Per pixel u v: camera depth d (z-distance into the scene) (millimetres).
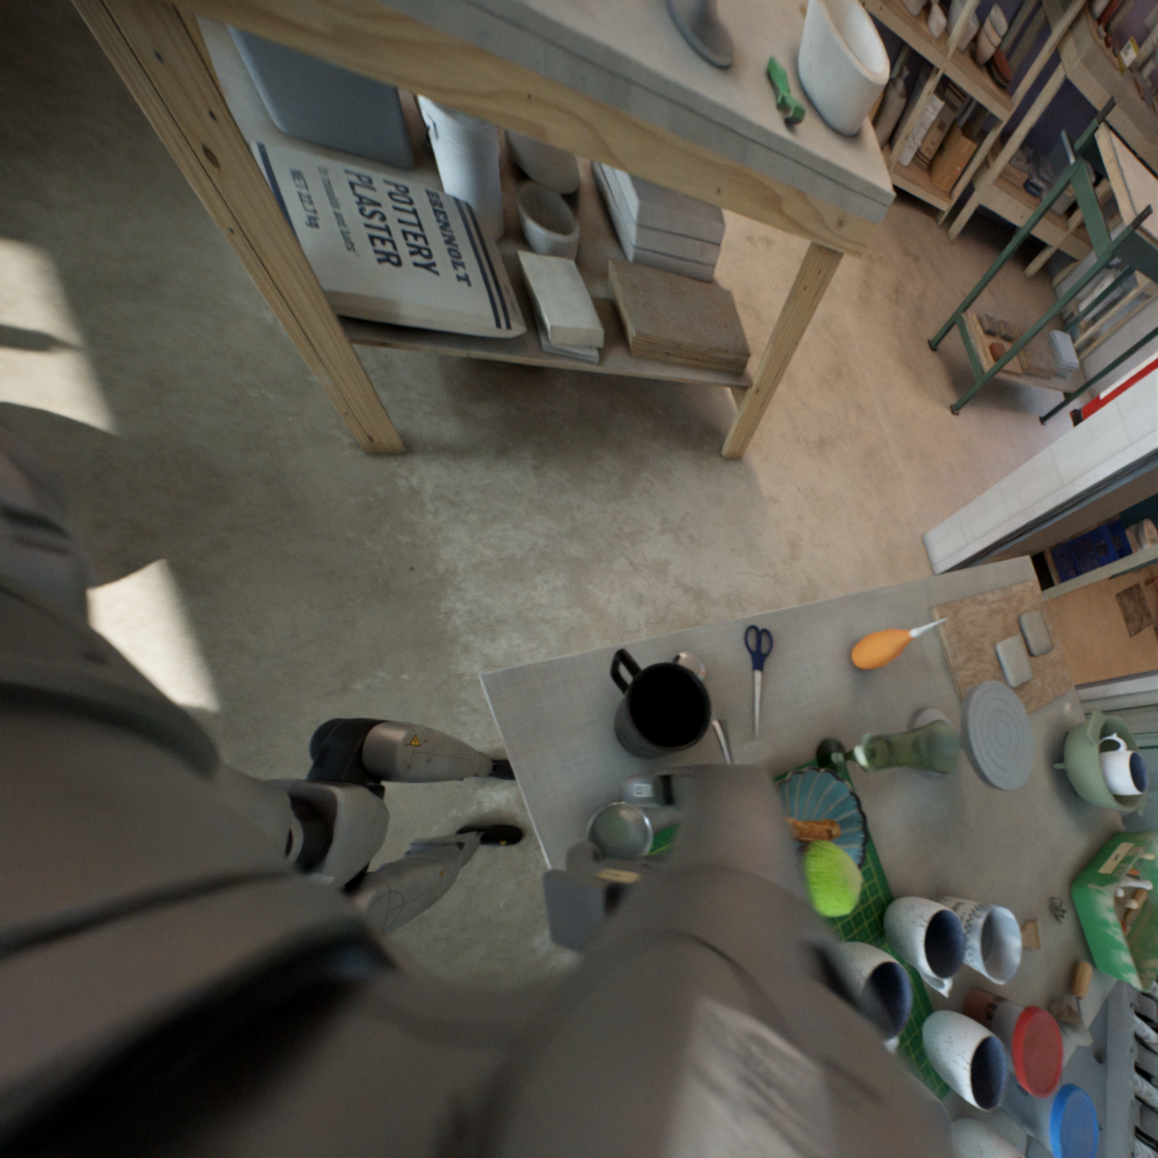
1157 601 3524
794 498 1719
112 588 815
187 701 839
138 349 884
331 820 346
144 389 879
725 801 93
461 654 1075
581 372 1356
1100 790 640
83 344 847
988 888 578
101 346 859
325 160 791
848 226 908
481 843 1015
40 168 857
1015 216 2738
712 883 54
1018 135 2309
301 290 717
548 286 1000
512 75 567
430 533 1084
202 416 914
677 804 169
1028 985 587
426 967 948
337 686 951
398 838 960
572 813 345
